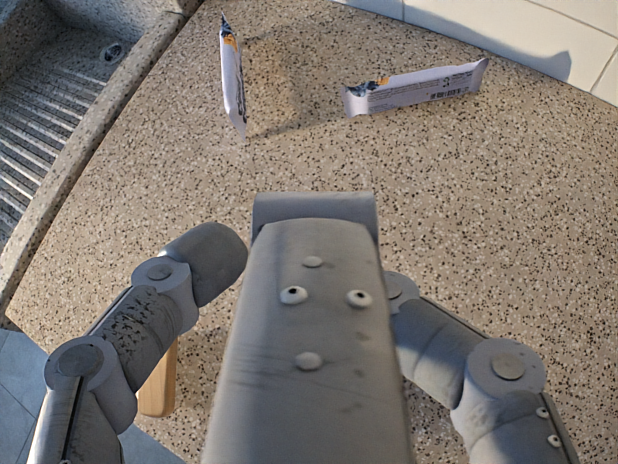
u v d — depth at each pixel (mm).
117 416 90
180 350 453
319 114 509
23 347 1478
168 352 420
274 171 497
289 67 538
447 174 461
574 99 462
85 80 740
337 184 479
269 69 542
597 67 419
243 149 512
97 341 94
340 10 554
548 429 71
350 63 524
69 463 67
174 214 502
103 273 496
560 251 416
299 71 533
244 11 582
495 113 473
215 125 529
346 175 480
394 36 527
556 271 411
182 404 435
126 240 503
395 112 494
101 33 811
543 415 73
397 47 521
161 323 105
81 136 566
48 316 492
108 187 531
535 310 404
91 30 818
